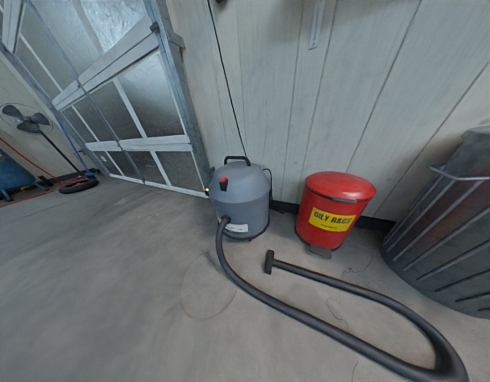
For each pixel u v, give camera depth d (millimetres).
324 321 380
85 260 686
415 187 505
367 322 385
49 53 1005
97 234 864
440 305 402
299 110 534
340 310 414
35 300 533
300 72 470
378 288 455
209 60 580
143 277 574
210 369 339
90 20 682
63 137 2120
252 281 515
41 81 1333
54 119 1951
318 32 399
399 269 475
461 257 327
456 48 321
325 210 476
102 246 764
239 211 517
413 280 440
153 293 513
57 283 589
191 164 980
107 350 387
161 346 384
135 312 463
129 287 542
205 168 867
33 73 1314
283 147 648
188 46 587
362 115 460
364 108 448
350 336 347
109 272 611
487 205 280
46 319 472
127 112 978
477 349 325
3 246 852
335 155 566
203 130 812
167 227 856
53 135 2032
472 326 358
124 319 449
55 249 780
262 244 665
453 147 409
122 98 916
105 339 409
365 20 355
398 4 323
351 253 576
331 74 439
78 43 811
